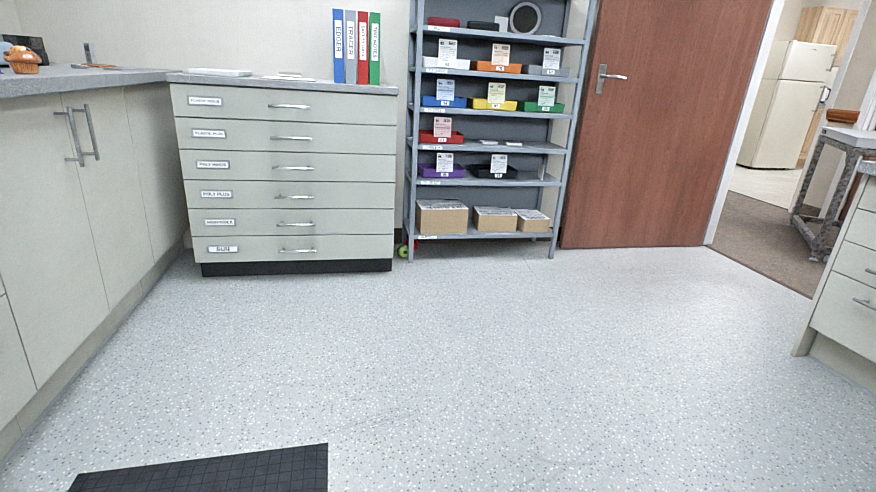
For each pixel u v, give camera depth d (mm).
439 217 2407
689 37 2456
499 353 1708
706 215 2923
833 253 1668
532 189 2751
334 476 1152
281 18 2147
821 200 3798
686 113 2622
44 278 1188
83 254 1367
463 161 2592
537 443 1302
